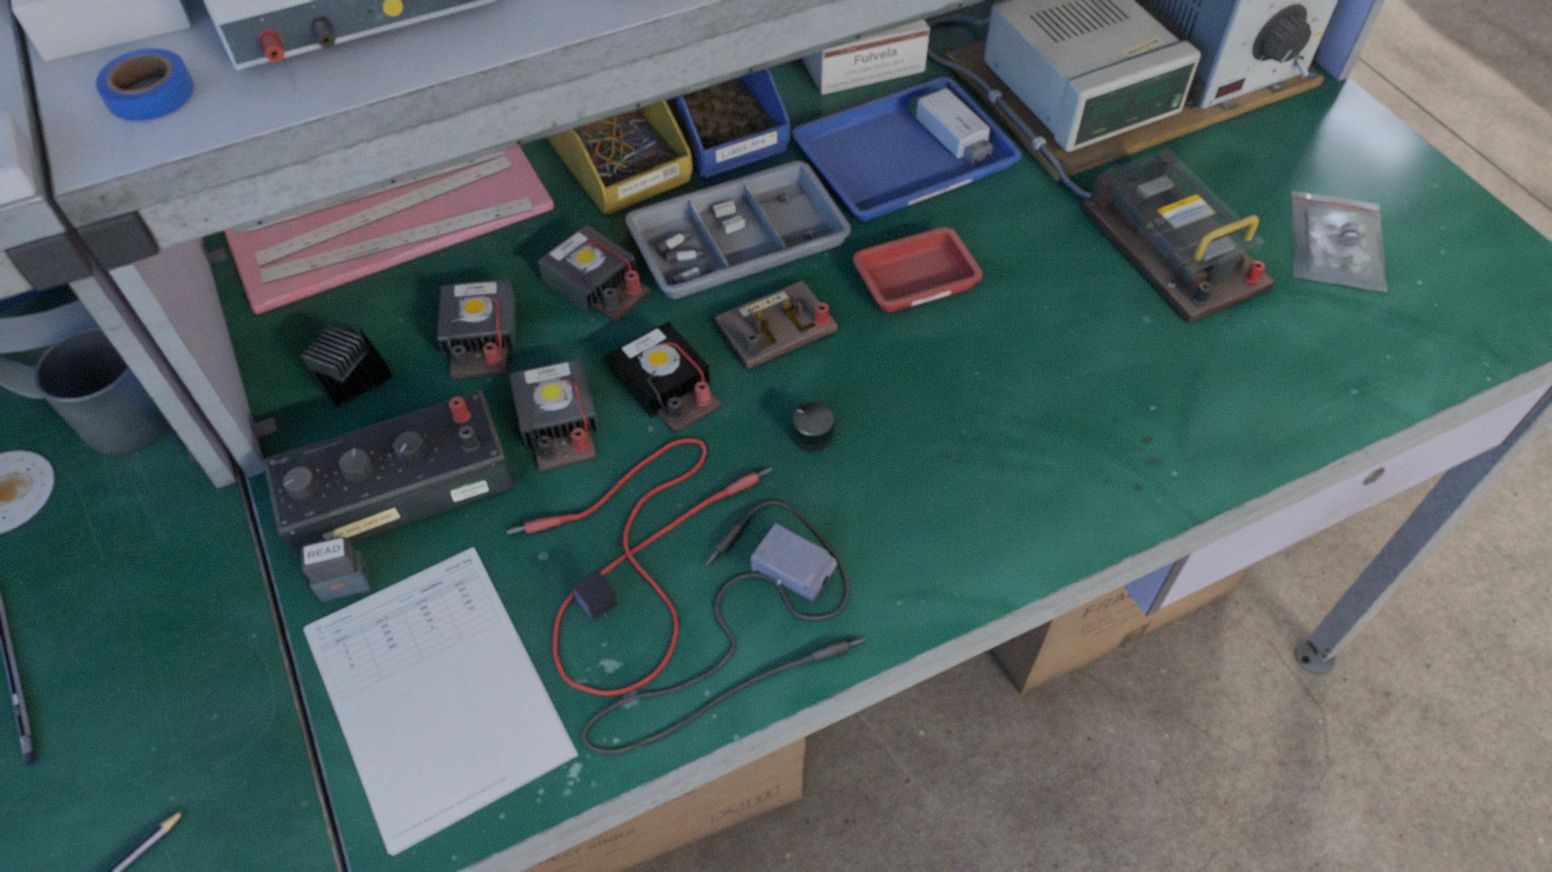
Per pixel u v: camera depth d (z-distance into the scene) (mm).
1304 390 1089
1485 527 1924
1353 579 1870
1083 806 1661
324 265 1177
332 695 918
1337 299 1155
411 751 891
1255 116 1319
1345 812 1652
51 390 1023
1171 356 1115
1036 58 1250
